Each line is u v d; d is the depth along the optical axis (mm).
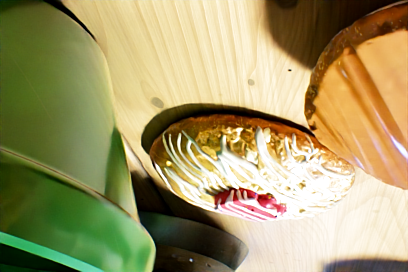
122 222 159
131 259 164
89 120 174
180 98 240
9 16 174
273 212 269
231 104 237
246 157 243
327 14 176
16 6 179
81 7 194
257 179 251
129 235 162
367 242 368
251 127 237
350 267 429
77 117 169
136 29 200
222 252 403
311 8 175
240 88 224
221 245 400
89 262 146
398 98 164
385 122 175
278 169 247
